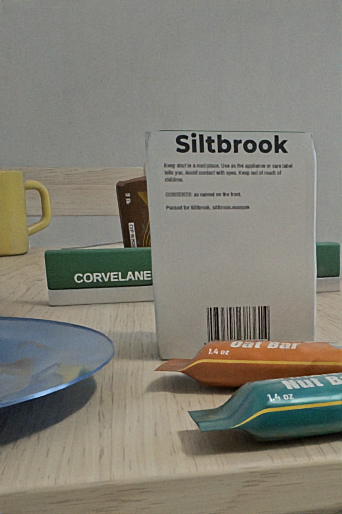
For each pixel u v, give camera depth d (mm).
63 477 248
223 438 284
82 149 1770
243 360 334
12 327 402
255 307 396
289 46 1826
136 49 1742
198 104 1809
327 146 1915
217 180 375
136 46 1740
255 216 383
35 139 1739
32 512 243
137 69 1754
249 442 280
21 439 282
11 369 360
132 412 313
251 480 260
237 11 1775
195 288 388
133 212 773
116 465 258
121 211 774
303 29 1824
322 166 1926
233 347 340
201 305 390
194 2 1746
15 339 386
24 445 276
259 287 393
